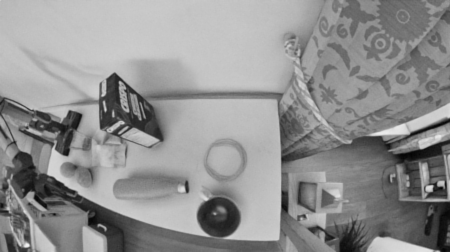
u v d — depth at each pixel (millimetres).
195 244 1020
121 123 279
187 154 431
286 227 400
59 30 200
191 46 322
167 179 370
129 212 375
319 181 588
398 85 148
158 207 378
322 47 194
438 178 520
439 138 487
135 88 506
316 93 328
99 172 433
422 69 99
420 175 677
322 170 1143
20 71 275
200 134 450
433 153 686
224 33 285
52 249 359
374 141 1154
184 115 480
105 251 776
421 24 63
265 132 432
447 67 72
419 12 56
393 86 158
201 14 240
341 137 421
